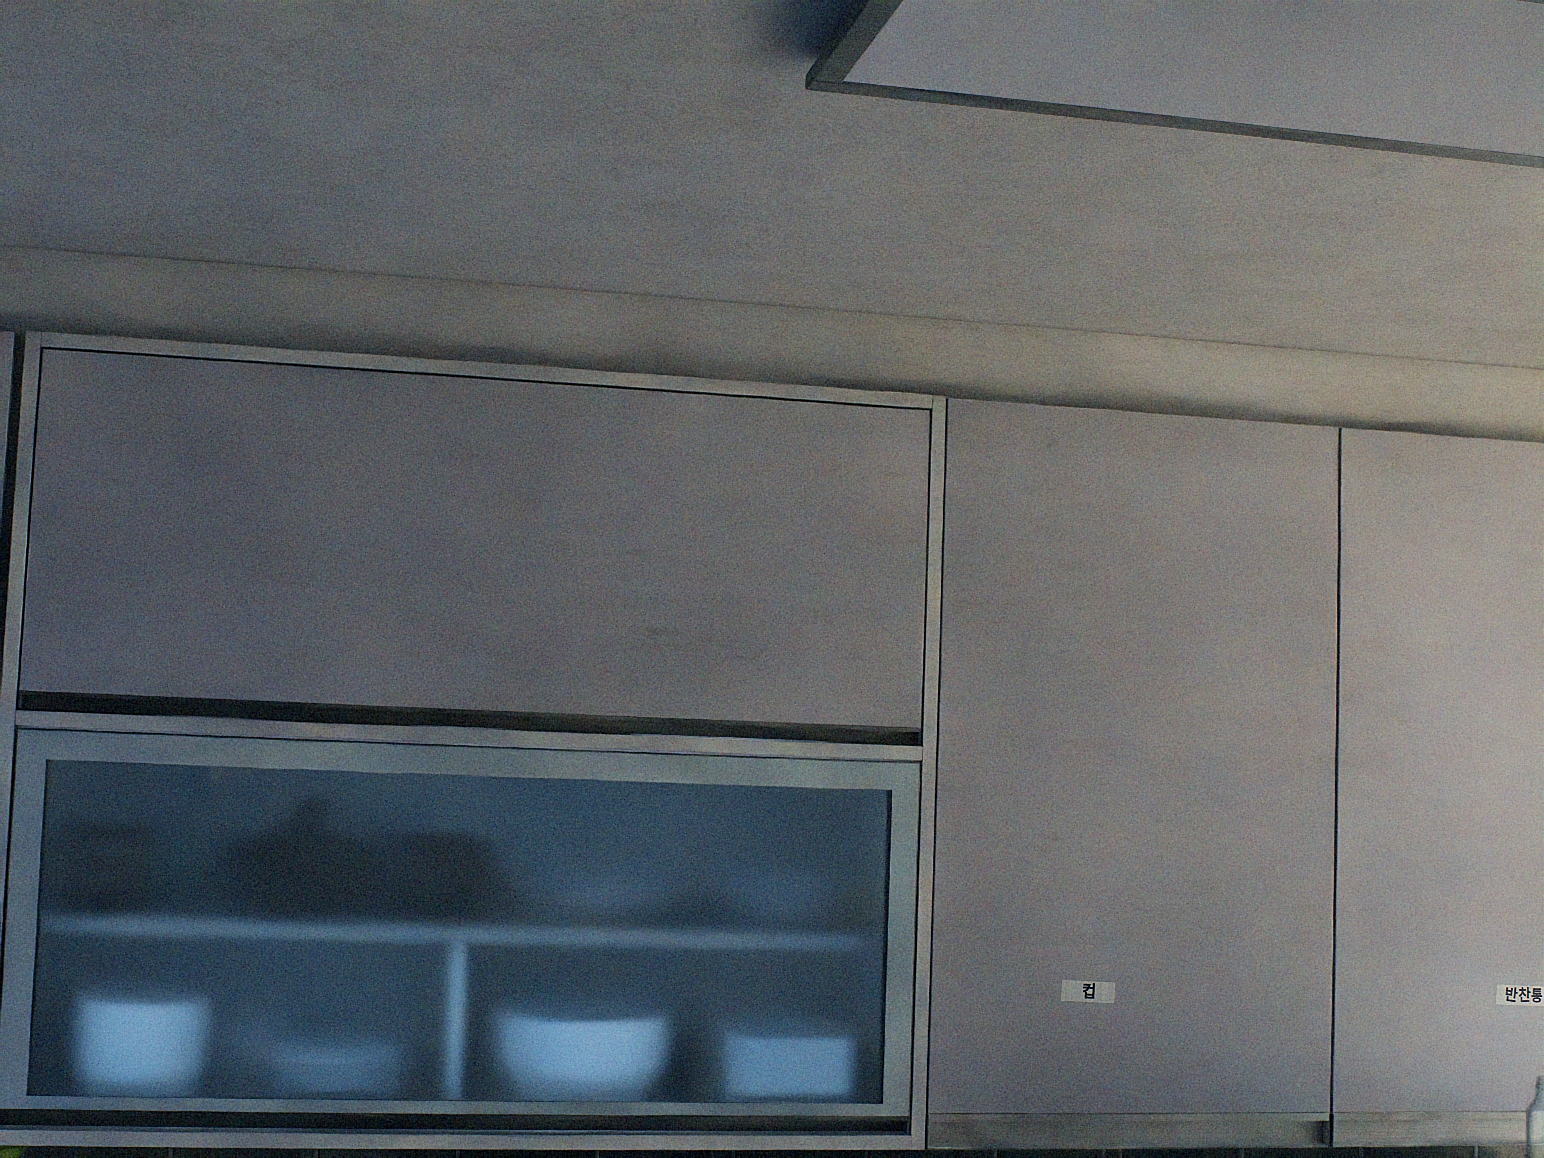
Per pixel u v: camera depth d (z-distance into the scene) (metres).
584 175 1.786
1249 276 2.051
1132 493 2.288
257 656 2.088
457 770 2.118
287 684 2.092
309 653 2.099
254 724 2.082
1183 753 2.275
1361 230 1.868
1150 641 2.278
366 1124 2.086
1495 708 2.354
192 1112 2.039
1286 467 2.328
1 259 2.099
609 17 1.407
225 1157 2.365
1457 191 1.735
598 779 2.145
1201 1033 2.252
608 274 2.140
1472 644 2.355
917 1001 2.193
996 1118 2.199
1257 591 2.308
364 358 2.134
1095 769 2.253
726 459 2.201
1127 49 1.365
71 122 1.679
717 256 2.050
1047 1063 2.215
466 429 2.149
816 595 2.208
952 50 1.380
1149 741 2.268
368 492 2.124
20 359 2.085
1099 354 2.326
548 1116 2.107
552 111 1.614
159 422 2.088
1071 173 1.729
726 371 2.240
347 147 1.726
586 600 2.159
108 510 2.071
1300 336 2.311
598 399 2.179
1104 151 1.666
